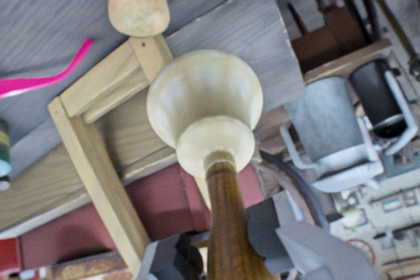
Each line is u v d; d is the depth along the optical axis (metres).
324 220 0.650
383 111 0.523
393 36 1.935
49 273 3.203
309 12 1.437
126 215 0.333
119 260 0.413
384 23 1.722
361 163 0.525
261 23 0.296
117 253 0.417
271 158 0.728
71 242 0.481
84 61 0.273
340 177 0.525
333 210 0.771
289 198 0.076
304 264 0.065
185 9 0.246
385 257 4.800
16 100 0.296
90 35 0.241
